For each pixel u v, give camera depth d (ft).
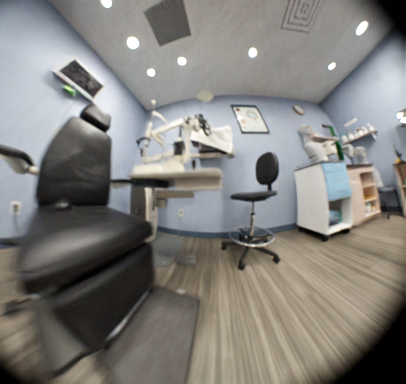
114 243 0.607
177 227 3.899
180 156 2.068
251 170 3.350
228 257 1.803
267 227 2.471
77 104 1.849
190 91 4.859
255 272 0.959
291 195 2.292
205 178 0.992
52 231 0.271
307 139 1.532
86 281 0.237
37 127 0.821
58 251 0.200
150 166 1.346
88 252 0.359
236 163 3.668
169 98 5.551
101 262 0.402
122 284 0.427
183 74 3.606
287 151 2.697
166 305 0.489
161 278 1.220
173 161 2.135
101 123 1.861
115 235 0.695
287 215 2.177
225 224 3.247
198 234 3.502
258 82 2.895
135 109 5.325
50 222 0.342
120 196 4.358
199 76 3.644
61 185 0.845
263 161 2.470
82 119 1.290
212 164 4.045
